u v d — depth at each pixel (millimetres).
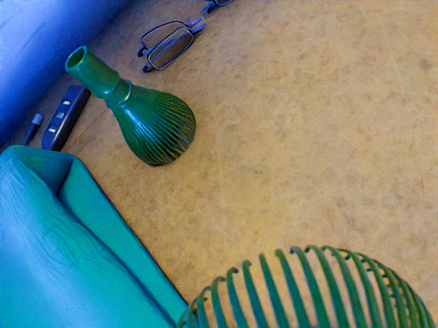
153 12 403
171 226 274
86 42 450
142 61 371
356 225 214
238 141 278
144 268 252
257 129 274
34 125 410
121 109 258
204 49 336
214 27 343
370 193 217
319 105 259
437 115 214
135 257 259
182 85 329
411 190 205
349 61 261
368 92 244
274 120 271
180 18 374
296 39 292
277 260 228
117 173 322
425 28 241
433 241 187
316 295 52
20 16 376
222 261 244
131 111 260
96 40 436
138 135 273
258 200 251
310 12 298
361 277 57
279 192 246
